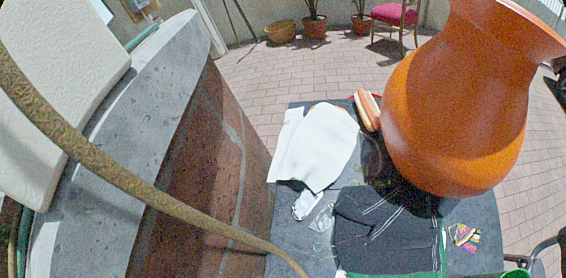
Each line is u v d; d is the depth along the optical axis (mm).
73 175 65
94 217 76
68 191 59
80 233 61
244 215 359
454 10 90
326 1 1665
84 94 71
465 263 159
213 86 327
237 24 2061
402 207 231
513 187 456
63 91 54
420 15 1455
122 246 95
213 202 262
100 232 78
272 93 1396
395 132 203
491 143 97
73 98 63
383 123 237
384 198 261
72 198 61
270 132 1174
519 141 79
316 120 367
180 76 182
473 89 100
